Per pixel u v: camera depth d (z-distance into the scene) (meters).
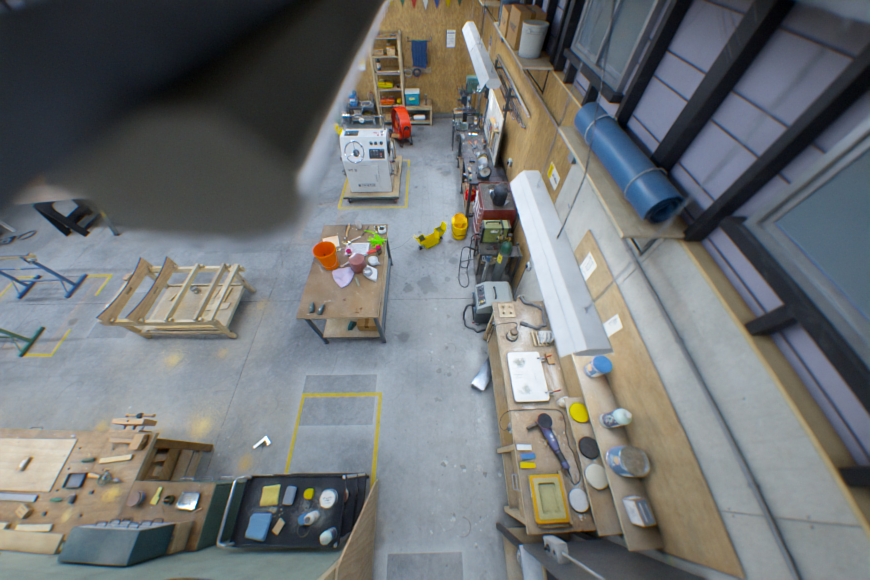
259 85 0.151
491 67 2.774
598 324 1.094
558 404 2.282
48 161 0.085
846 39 0.738
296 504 1.928
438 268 4.269
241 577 1.368
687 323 1.244
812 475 0.790
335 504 1.934
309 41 0.210
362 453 2.852
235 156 0.139
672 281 1.324
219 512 2.015
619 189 1.438
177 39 0.132
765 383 0.929
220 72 0.148
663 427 1.356
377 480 2.687
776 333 0.968
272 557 1.695
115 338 3.542
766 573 0.896
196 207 0.167
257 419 3.020
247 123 0.135
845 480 0.720
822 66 0.801
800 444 0.824
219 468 2.746
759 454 0.942
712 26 1.147
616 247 1.736
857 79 0.685
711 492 1.117
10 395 3.085
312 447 2.875
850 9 0.344
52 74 0.084
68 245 4.510
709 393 1.129
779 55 0.914
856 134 0.712
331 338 3.401
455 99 6.808
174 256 4.371
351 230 3.586
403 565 2.358
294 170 0.149
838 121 0.777
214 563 1.560
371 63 5.759
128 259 4.331
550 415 2.261
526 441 2.151
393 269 4.249
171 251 4.433
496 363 3.184
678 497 1.258
